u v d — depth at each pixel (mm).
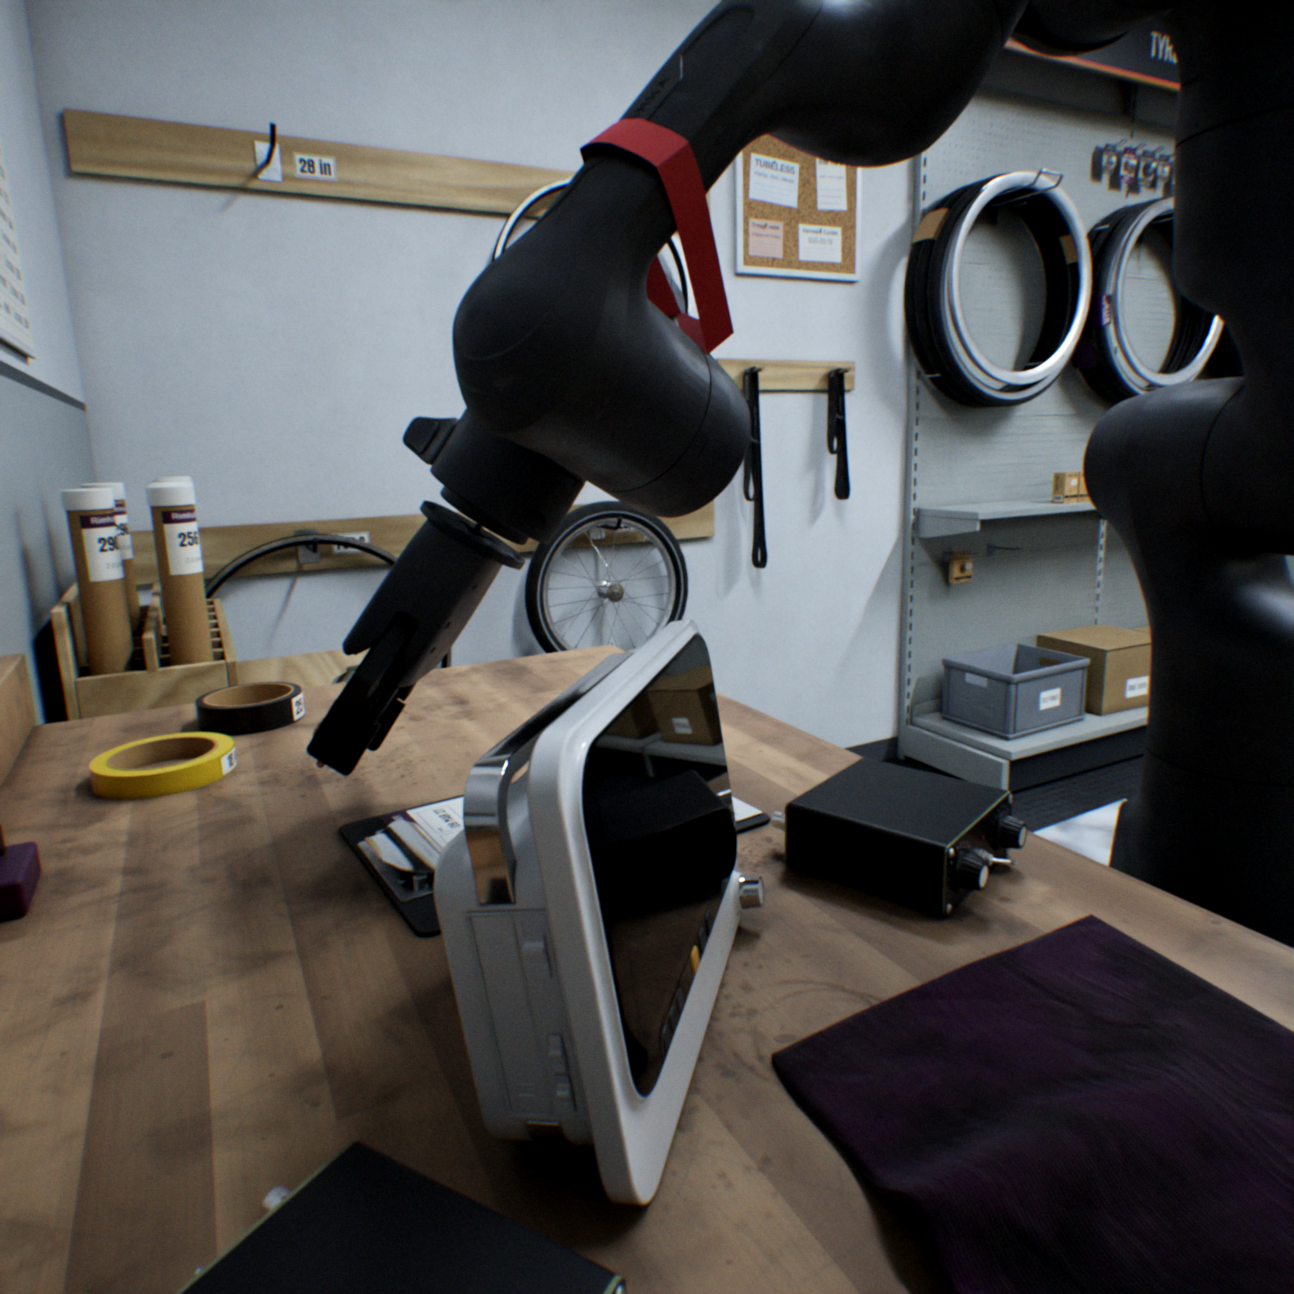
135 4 1848
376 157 2089
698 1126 327
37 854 532
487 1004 293
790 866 523
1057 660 3143
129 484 1981
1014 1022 377
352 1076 358
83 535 1004
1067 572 3454
